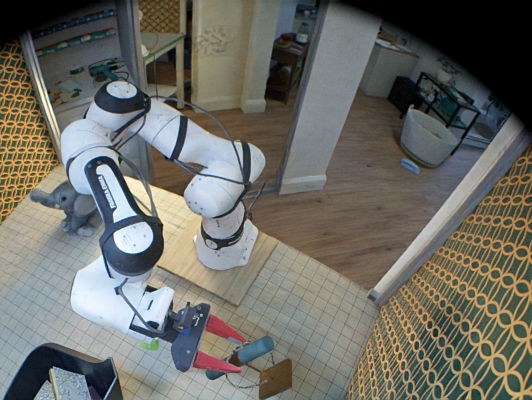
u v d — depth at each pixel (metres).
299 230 2.093
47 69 1.226
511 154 0.390
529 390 0.263
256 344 0.665
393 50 1.948
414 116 2.136
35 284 1.074
